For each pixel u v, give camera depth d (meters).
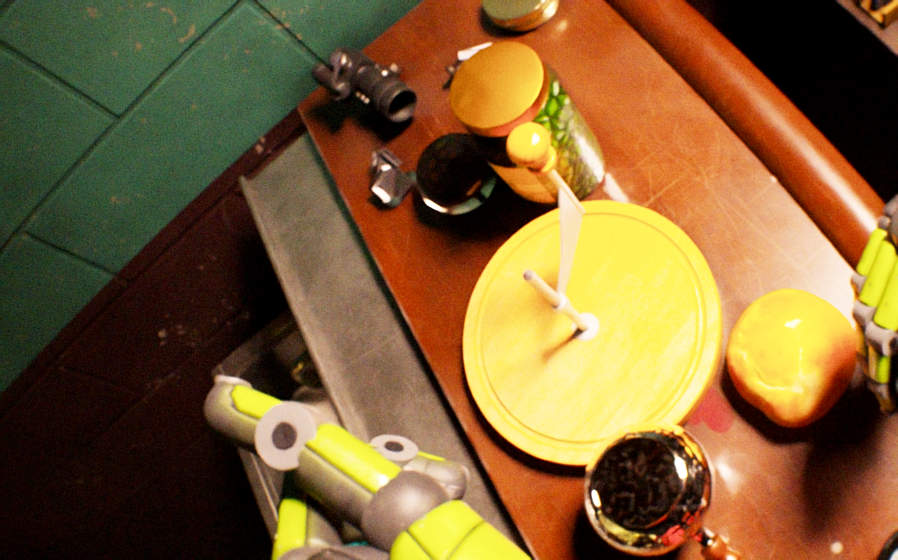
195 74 0.825
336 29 0.870
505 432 0.625
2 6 0.640
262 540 1.958
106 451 1.308
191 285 1.088
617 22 0.734
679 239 0.610
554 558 0.593
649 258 0.617
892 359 0.367
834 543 0.497
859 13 0.789
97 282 0.991
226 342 1.230
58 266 0.933
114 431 1.272
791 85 1.184
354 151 0.834
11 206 0.825
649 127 0.681
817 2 0.870
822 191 0.567
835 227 0.560
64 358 1.070
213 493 1.621
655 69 0.697
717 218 0.624
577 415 0.602
